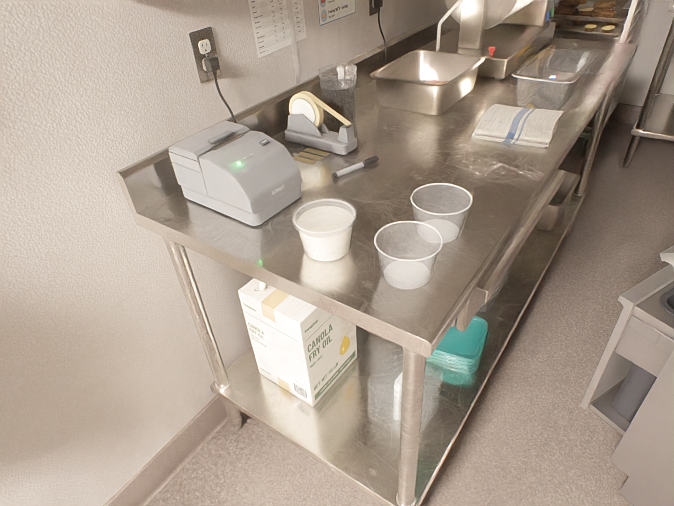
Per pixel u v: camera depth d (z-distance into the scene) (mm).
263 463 1533
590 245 2322
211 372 1536
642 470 1281
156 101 1060
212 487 1481
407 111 1440
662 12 2972
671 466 1194
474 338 1484
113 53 947
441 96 1347
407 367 828
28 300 965
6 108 825
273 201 992
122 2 930
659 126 2765
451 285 805
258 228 981
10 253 907
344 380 1469
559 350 1822
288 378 1392
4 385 980
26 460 1079
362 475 1227
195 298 1238
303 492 1451
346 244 869
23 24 806
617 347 1274
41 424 1081
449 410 1363
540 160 1139
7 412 1004
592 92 1469
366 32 1643
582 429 1557
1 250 892
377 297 793
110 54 943
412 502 1154
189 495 1465
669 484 1220
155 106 1062
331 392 1437
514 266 1850
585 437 1535
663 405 1148
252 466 1527
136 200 1049
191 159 992
